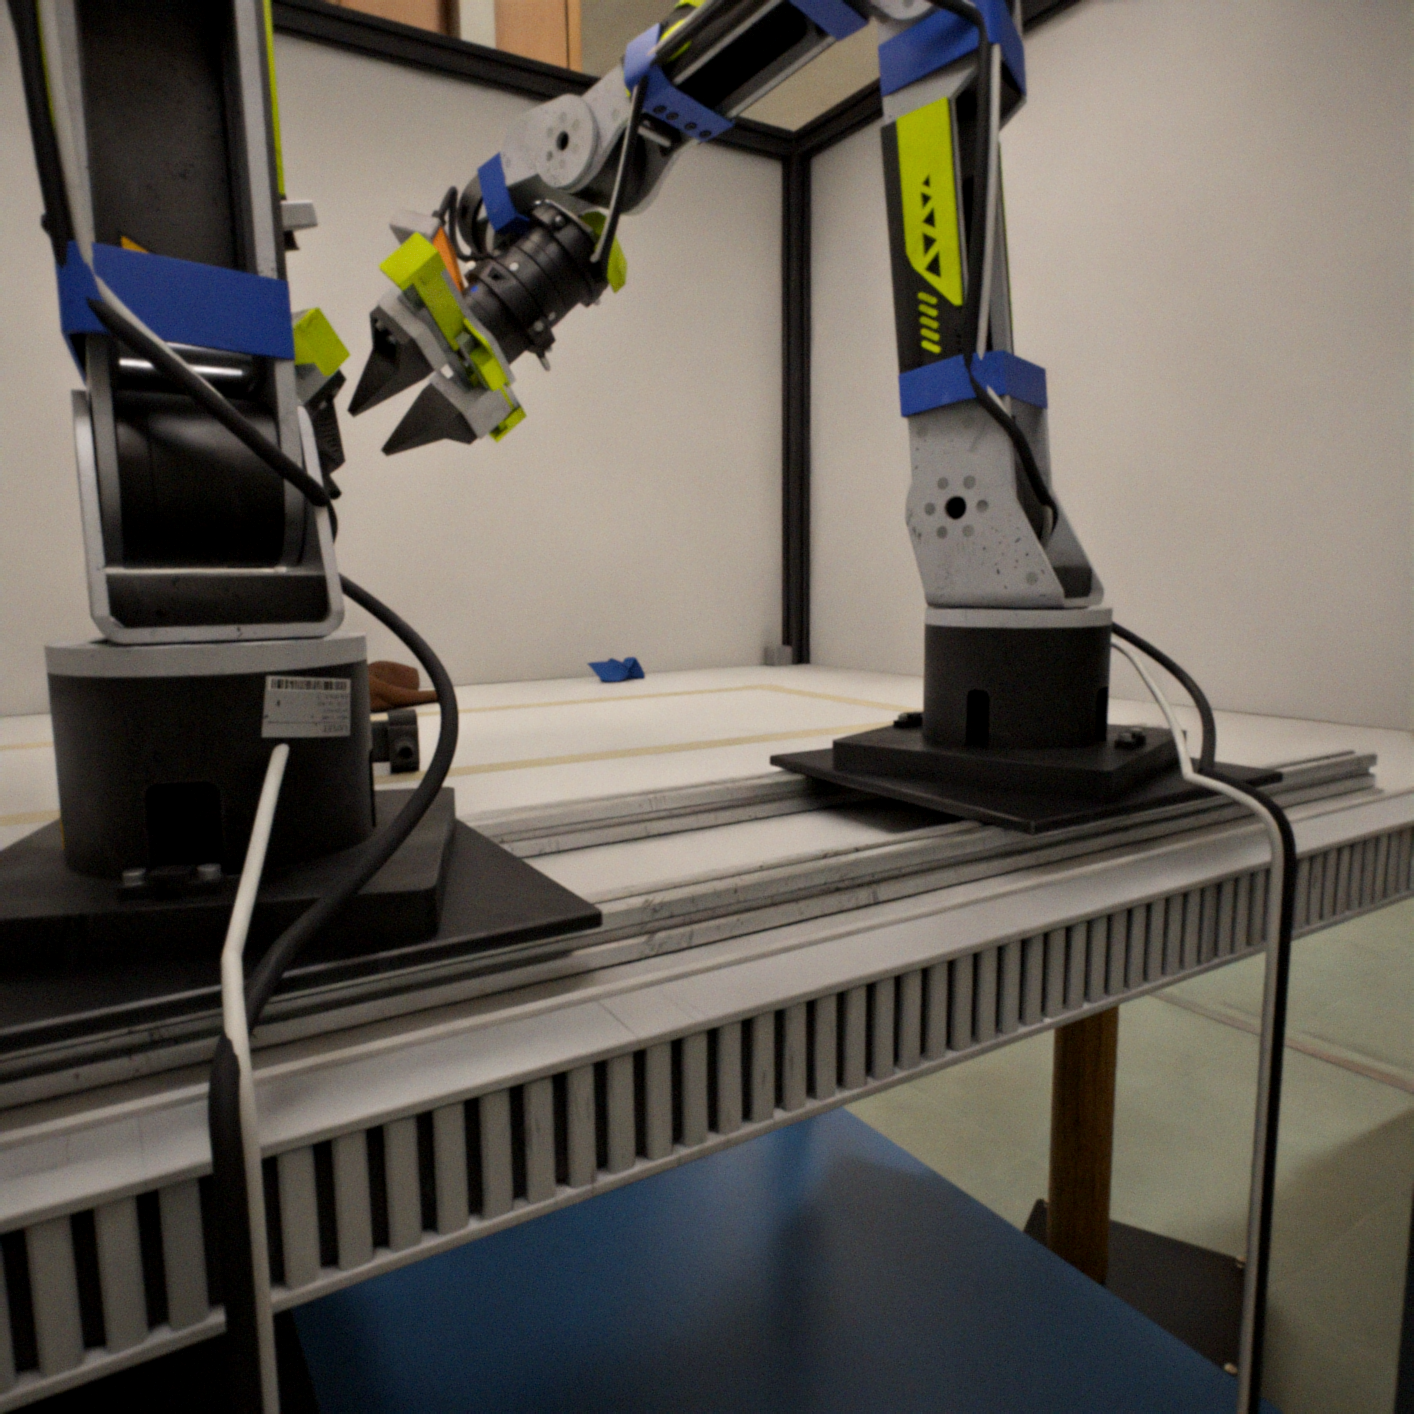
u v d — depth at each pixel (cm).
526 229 69.7
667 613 133.6
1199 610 92.5
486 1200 26.7
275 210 33.9
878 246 124.9
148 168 34.6
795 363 136.6
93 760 28.7
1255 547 87.6
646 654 132.6
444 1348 98.9
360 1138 24.6
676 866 44.2
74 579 98.2
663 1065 29.1
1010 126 106.4
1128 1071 198.9
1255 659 88.4
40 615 97.0
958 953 35.1
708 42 56.5
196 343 30.7
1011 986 36.9
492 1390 93.7
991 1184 162.7
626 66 59.2
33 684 97.3
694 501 134.0
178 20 35.1
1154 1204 157.1
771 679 122.7
